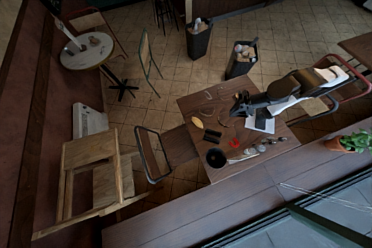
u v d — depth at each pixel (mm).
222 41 2225
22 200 630
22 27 982
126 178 917
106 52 1200
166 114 1717
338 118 1562
